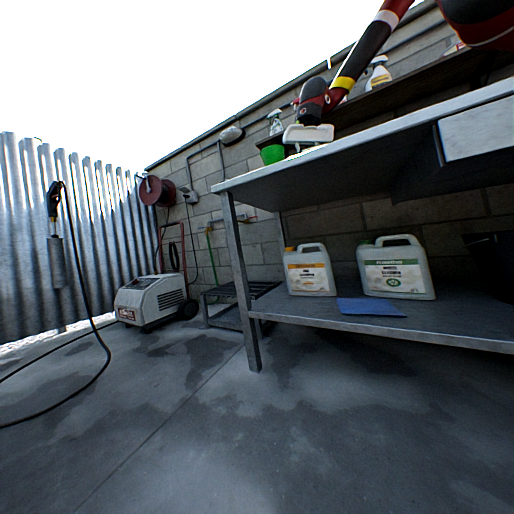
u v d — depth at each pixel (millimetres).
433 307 495
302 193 752
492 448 338
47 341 1038
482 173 453
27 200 1095
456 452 337
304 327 902
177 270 1324
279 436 396
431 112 339
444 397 450
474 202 721
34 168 1141
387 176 642
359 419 416
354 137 406
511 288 452
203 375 618
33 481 356
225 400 506
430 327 393
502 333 346
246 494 307
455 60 618
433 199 782
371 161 502
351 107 791
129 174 1656
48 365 779
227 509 291
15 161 1078
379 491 295
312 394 497
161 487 328
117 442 417
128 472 356
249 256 1296
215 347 794
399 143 418
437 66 634
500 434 359
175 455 378
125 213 1572
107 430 450
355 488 302
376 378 532
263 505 292
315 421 421
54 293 1119
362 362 606
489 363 547
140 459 377
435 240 785
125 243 1519
